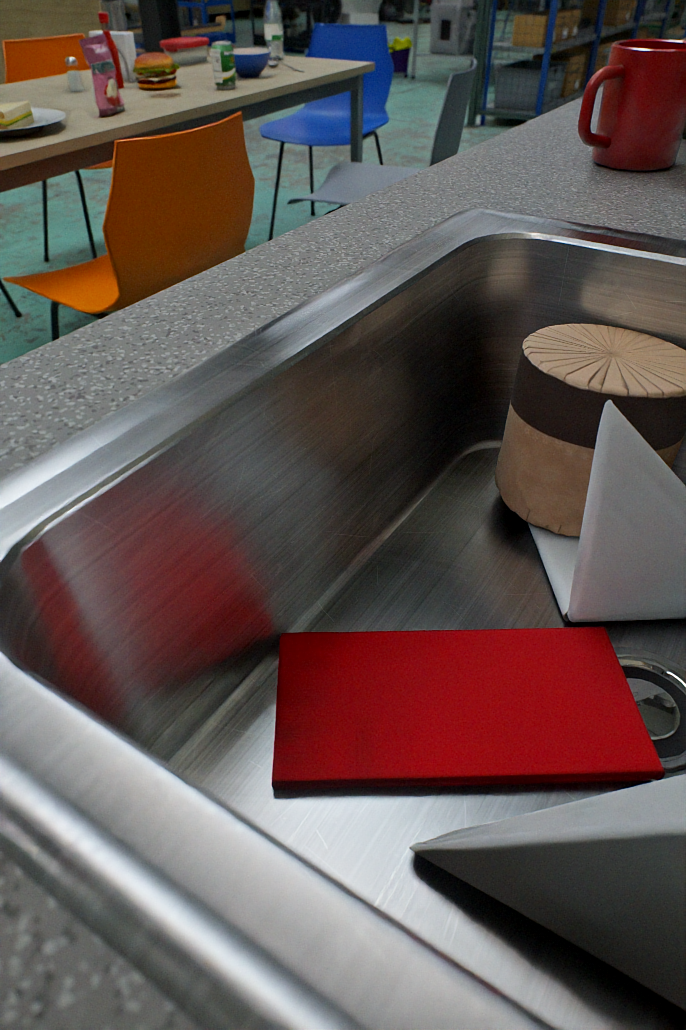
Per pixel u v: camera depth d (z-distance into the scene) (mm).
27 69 2670
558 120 837
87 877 161
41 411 329
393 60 6910
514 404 485
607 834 261
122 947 151
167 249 1447
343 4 10363
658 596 430
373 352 430
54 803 176
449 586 475
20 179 1534
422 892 323
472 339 548
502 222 532
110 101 1753
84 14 4269
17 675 208
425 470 553
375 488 487
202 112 1876
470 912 316
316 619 453
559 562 476
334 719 383
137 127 1713
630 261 487
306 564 437
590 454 447
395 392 470
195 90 2060
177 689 362
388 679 403
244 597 389
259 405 350
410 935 154
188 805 176
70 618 284
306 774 358
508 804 355
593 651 418
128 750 188
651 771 358
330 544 456
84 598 289
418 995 144
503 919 314
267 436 363
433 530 520
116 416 317
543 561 485
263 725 392
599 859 267
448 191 607
